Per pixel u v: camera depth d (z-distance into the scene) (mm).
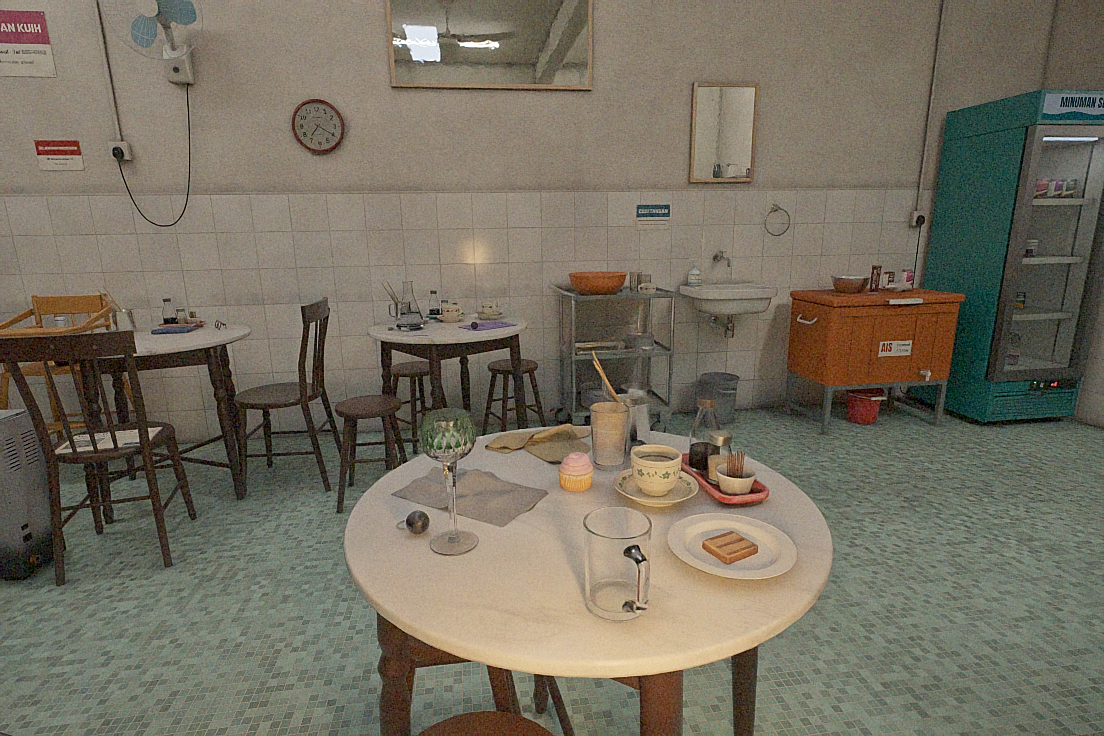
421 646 1073
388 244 3343
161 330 2685
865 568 2077
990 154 3310
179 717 1484
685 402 3835
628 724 1441
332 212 3261
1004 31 3575
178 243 3186
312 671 1632
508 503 954
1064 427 3461
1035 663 1618
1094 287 3312
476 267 3443
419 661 1346
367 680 1596
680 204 3529
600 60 3283
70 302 3039
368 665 1651
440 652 1067
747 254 3662
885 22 3460
